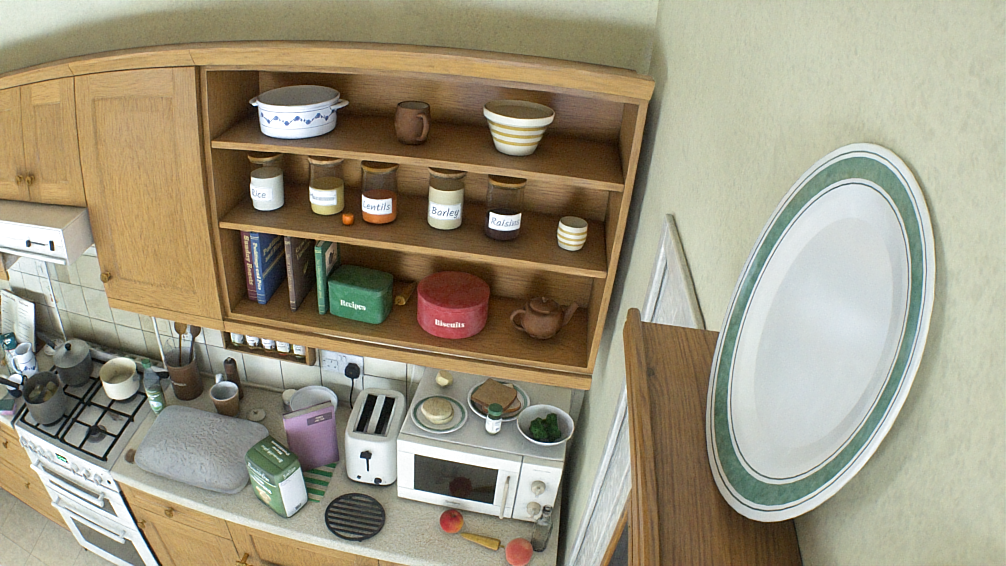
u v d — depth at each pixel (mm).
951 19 226
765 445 393
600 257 1501
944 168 257
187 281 1619
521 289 1826
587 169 1385
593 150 1504
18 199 1570
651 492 401
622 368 1340
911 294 274
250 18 1529
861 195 357
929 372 260
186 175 1441
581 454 1817
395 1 1468
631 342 554
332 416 1840
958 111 235
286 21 1525
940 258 261
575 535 1606
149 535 1962
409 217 1608
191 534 1869
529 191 1666
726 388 472
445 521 1723
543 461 1673
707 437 463
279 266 1782
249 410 2092
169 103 1351
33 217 1488
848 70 388
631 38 1435
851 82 384
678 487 423
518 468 1677
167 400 2089
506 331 1699
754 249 494
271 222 1536
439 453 1701
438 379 1886
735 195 685
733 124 713
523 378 1610
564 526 1906
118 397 2014
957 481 206
